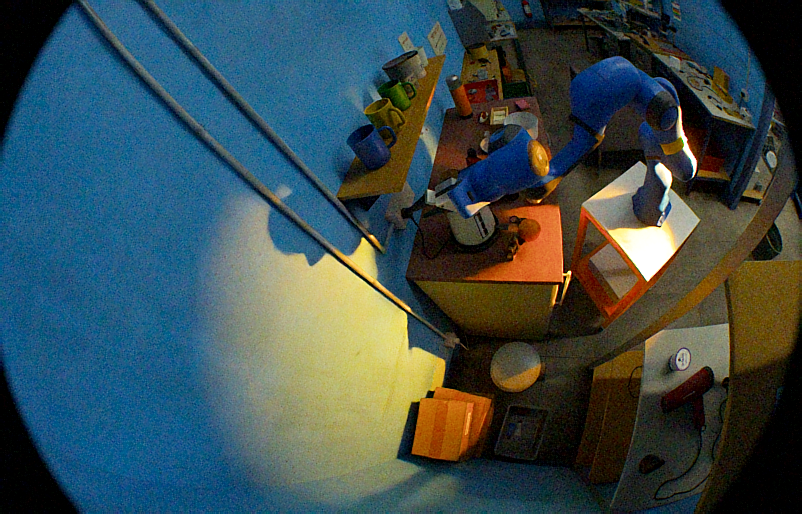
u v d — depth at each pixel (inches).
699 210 40.51
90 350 6.51
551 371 49.73
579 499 17.32
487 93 62.68
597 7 93.19
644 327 41.51
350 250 28.22
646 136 19.81
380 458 32.28
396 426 36.43
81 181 6.25
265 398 18.01
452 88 45.04
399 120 26.38
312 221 23.54
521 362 41.87
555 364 50.06
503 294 35.28
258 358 18.02
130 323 9.52
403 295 38.12
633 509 8.73
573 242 61.67
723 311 26.45
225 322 15.85
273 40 17.06
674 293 39.39
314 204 23.69
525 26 145.06
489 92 62.35
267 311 19.19
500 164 16.97
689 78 25.89
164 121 10.85
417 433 36.41
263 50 16.48
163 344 11.42
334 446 24.38
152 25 6.94
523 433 45.10
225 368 15.34
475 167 19.14
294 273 21.75
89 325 6.79
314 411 22.58
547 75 101.94
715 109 19.34
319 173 24.07
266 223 19.23
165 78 9.89
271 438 17.68
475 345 61.97
